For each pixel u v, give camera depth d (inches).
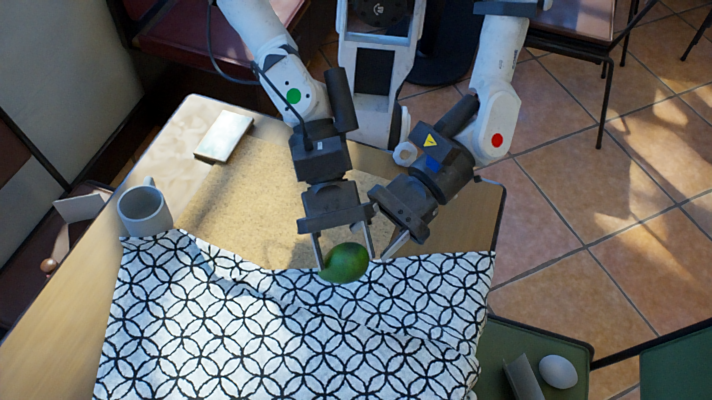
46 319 35.42
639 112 90.53
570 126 87.76
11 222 61.43
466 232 41.12
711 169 84.00
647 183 81.65
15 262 48.67
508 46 33.78
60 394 32.77
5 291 46.87
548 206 78.14
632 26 70.13
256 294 37.04
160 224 37.29
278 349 34.91
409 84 91.48
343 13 41.90
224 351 34.64
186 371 33.81
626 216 77.85
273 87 27.39
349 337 35.63
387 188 33.85
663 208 79.05
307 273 37.86
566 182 80.91
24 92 57.63
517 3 33.04
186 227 39.86
